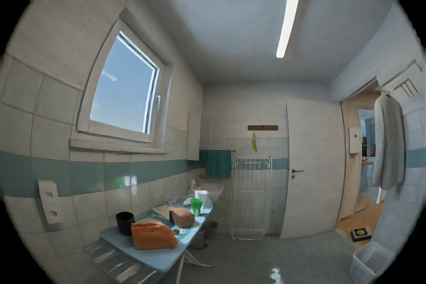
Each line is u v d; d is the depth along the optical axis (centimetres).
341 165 138.0
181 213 63.6
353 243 65.4
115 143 73.0
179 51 136.1
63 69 29.3
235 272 88.2
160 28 95.8
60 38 22.2
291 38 107.9
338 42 88.9
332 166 142.3
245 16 91.9
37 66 15.5
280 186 174.8
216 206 188.6
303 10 70.3
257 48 133.1
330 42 94.2
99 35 43.3
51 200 18.9
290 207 148.6
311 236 126.6
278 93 198.9
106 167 55.1
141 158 83.8
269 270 83.5
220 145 203.9
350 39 76.0
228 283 71.8
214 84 223.7
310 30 89.7
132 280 41.5
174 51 125.3
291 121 169.0
